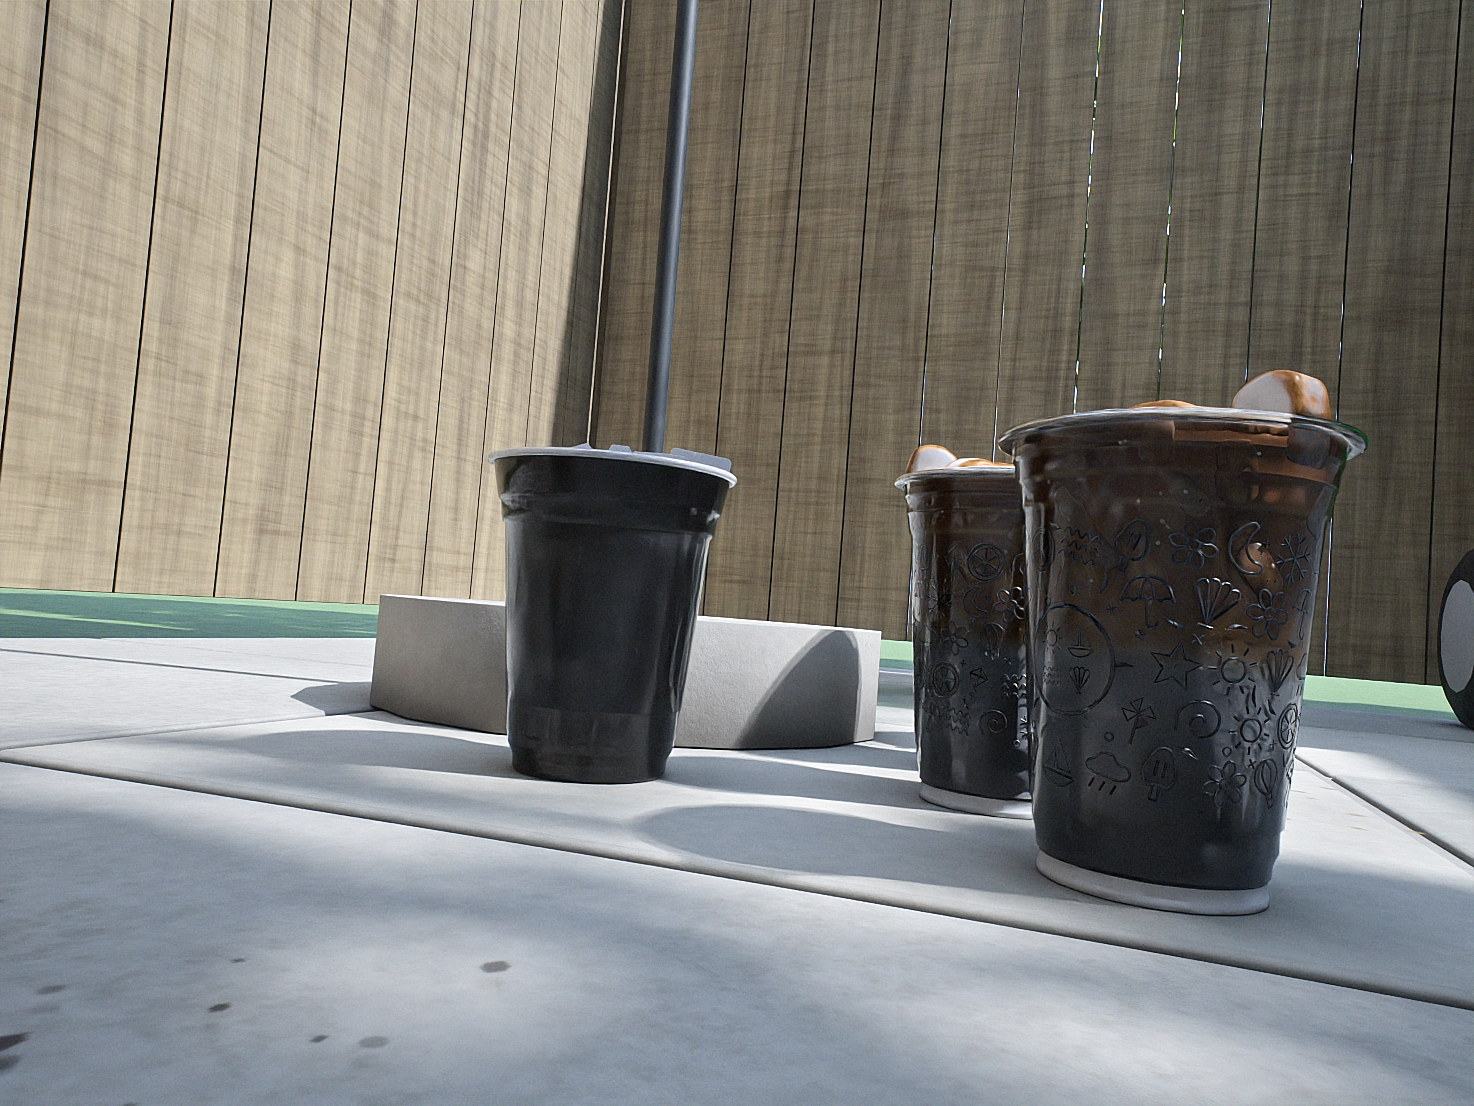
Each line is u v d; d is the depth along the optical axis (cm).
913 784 42.9
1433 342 135.2
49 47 86.6
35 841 24.8
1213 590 25.4
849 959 20.3
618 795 35.5
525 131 153.3
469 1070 14.5
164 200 97.0
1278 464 25.3
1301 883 30.3
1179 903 25.8
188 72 98.9
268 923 20.0
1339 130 140.7
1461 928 26.8
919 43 160.9
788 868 27.1
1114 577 26.2
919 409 156.5
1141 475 25.8
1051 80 153.8
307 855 25.1
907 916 23.6
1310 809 45.1
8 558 85.2
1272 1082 16.3
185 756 37.1
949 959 20.8
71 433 89.6
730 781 40.1
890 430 157.7
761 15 170.1
